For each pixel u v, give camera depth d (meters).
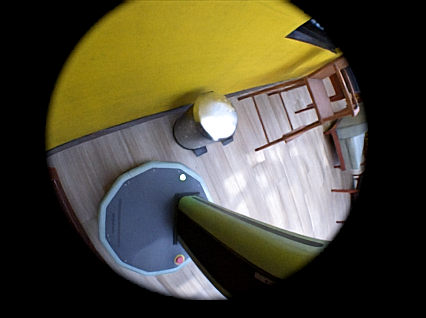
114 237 0.479
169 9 0.216
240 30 0.358
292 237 0.220
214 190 0.989
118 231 0.490
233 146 1.140
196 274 0.815
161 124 0.897
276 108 1.522
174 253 0.569
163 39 0.286
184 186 0.649
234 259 0.262
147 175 0.583
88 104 0.388
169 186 0.618
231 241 0.280
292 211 1.364
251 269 0.220
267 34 0.426
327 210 1.773
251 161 1.203
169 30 0.267
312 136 1.839
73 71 0.240
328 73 0.846
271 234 0.240
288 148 1.499
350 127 1.678
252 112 1.321
